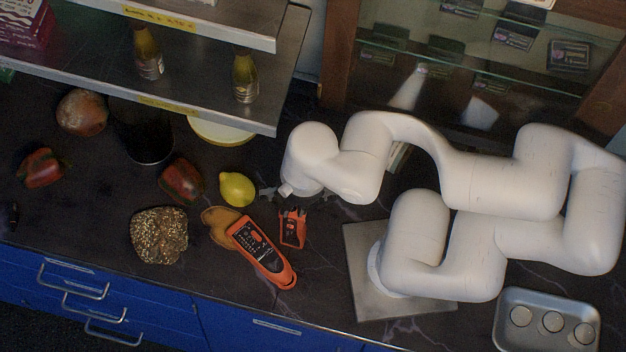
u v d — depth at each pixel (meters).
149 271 1.806
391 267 1.498
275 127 1.553
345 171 1.373
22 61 1.576
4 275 2.184
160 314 2.115
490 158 1.342
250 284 1.805
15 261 1.991
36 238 1.819
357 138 1.397
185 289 1.798
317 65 1.854
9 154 1.878
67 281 2.041
